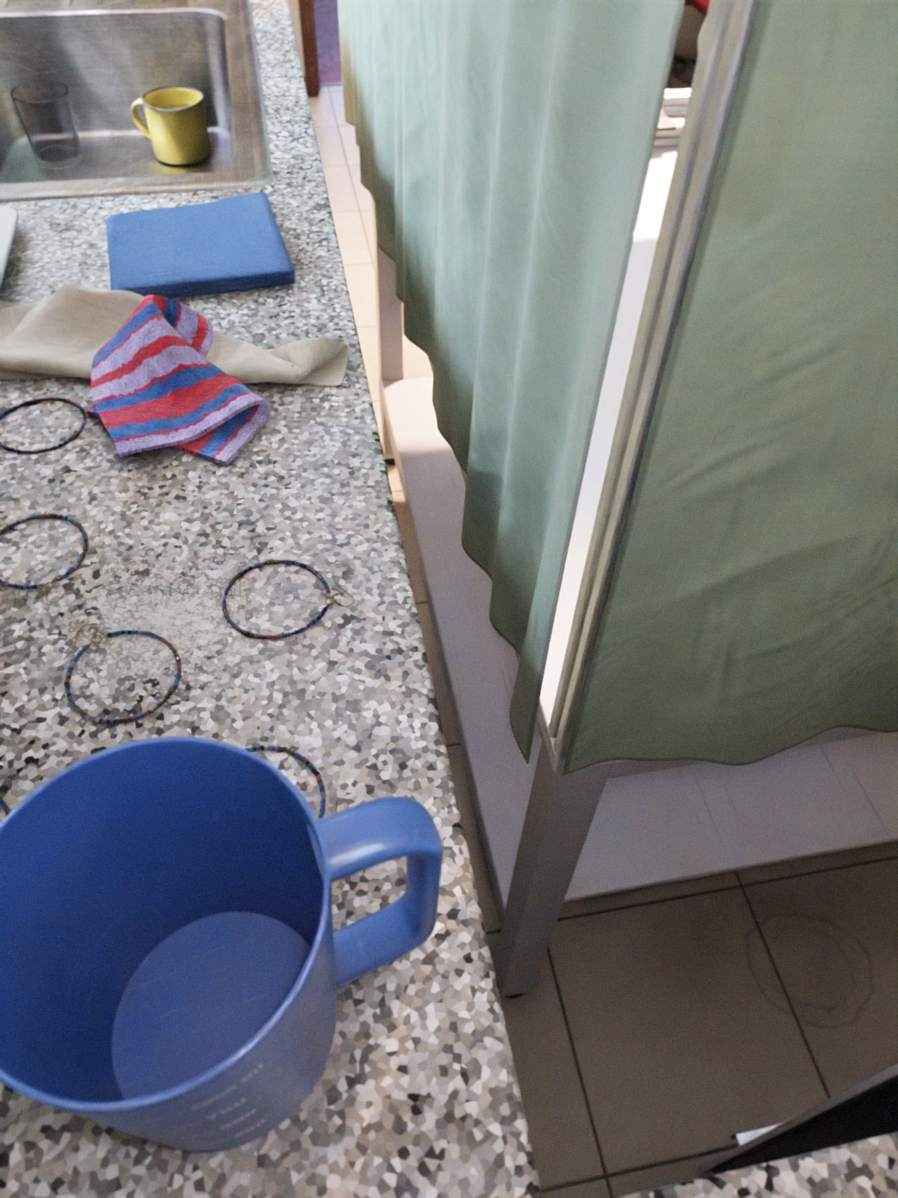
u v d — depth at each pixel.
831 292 0.373
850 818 1.193
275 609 0.541
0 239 0.789
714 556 0.502
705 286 0.363
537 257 0.489
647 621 0.547
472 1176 0.353
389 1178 0.351
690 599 0.532
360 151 1.272
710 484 0.459
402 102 0.914
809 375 0.406
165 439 0.626
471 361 0.787
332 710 0.495
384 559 0.571
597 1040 1.218
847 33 0.297
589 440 0.430
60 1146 0.355
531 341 0.528
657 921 1.328
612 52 0.380
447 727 1.541
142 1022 0.383
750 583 0.522
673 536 0.488
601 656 0.560
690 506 0.471
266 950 0.404
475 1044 0.384
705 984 1.271
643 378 0.417
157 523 0.587
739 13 0.295
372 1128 0.362
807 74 0.305
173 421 0.639
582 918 1.328
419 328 1.015
